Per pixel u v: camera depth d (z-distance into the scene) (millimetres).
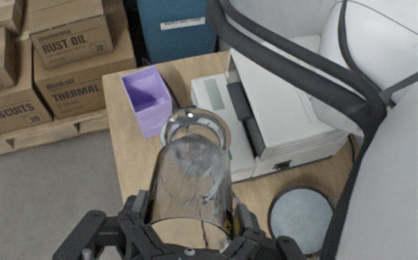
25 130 1462
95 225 193
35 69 1247
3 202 1458
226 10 145
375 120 87
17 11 1338
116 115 713
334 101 100
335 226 80
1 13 1277
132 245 190
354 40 186
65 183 1519
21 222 1427
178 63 776
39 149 1580
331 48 200
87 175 1542
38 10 1112
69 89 1329
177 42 1520
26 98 1288
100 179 1538
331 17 200
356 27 183
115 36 1326
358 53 188
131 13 1851
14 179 1509
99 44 1233
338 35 189
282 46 117
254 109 552
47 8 1117
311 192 622
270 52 119
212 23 146
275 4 991
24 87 1245
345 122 306
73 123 1512
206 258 184
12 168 1531
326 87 102
